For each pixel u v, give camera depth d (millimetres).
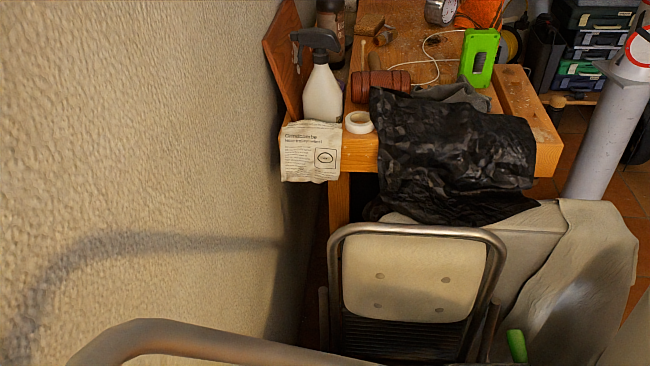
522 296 1003
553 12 2231
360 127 900
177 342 279
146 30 437
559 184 2079
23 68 281
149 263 459
